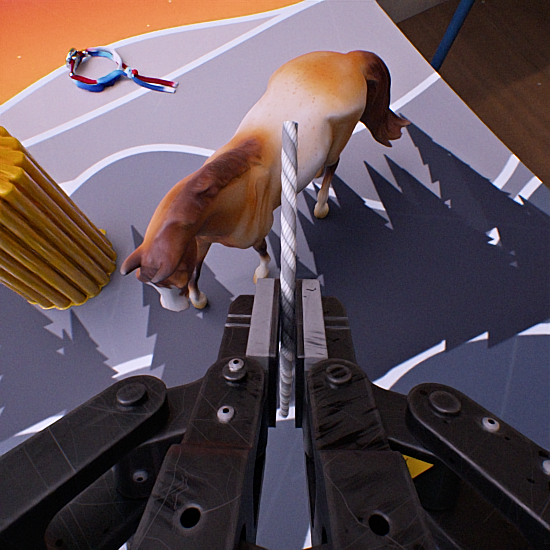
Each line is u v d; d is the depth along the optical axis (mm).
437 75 390
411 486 59
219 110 377
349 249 320
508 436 73
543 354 288
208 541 53
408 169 350
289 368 134
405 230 327
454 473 77
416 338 292
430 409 77
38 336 294
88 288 294
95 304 303
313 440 74
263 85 389
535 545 64
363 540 53
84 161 354
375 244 322
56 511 67
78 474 67
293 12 425
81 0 428
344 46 407
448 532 79
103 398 79
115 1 429
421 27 1735
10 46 403
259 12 425
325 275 312
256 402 78
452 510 82
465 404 78
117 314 300
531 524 63
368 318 298
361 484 59
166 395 80
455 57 1669
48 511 65
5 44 403
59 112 374
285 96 217
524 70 1633
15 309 302
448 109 375
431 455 76
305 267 314
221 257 318
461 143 360
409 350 288
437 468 76
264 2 430
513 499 64
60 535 79
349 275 311
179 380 281
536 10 1748
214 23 419
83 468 68
